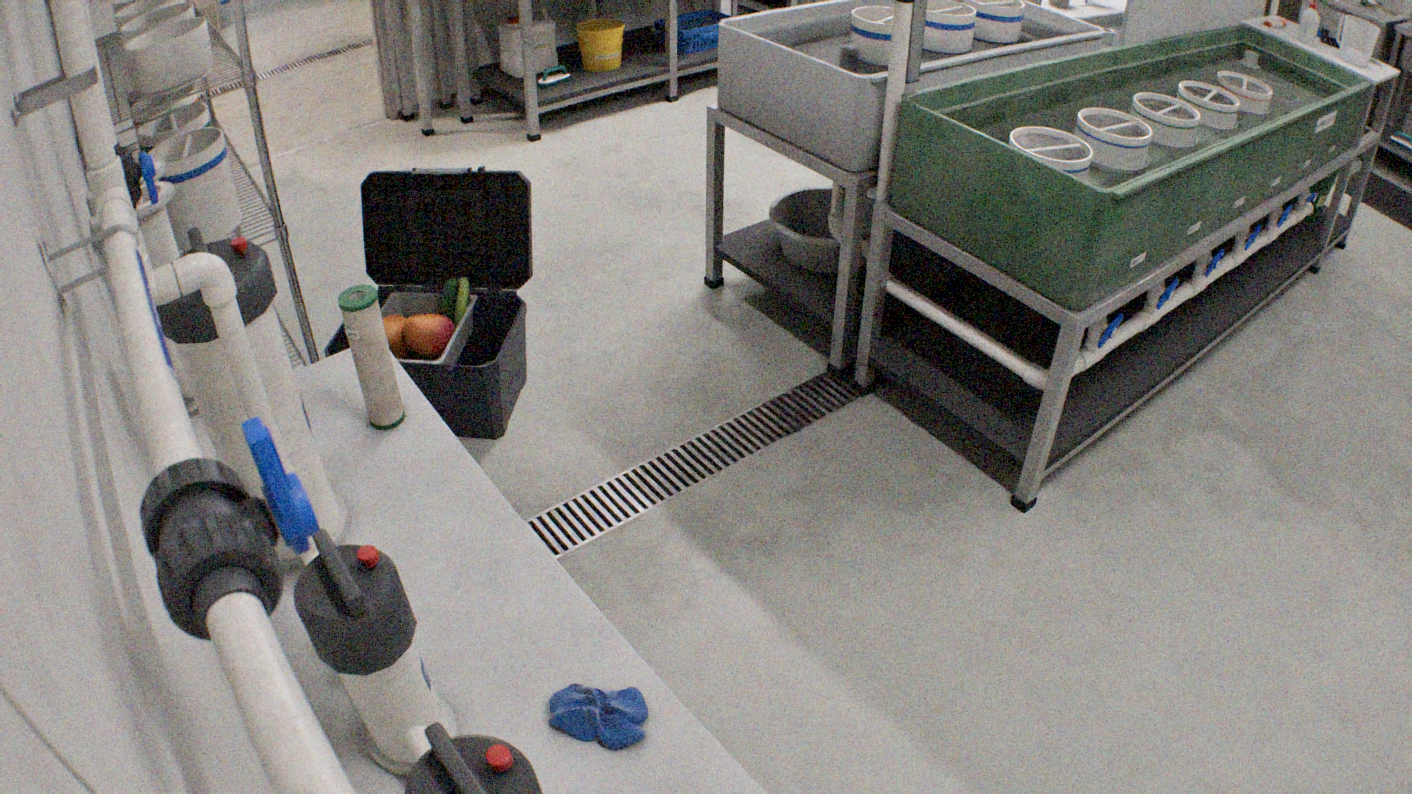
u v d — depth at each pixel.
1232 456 2.476
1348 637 1.957
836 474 2.381
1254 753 1.727
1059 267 1.922
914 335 2.619
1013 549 2.196
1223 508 2.312
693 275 3.085
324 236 3.274
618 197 3.509
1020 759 1.749
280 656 0.392
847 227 2.396
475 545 1.333
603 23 4.081
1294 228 3.358
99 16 2.886
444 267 2.521
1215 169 2.091
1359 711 1.785
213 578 0.409
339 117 4.220
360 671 0.889
